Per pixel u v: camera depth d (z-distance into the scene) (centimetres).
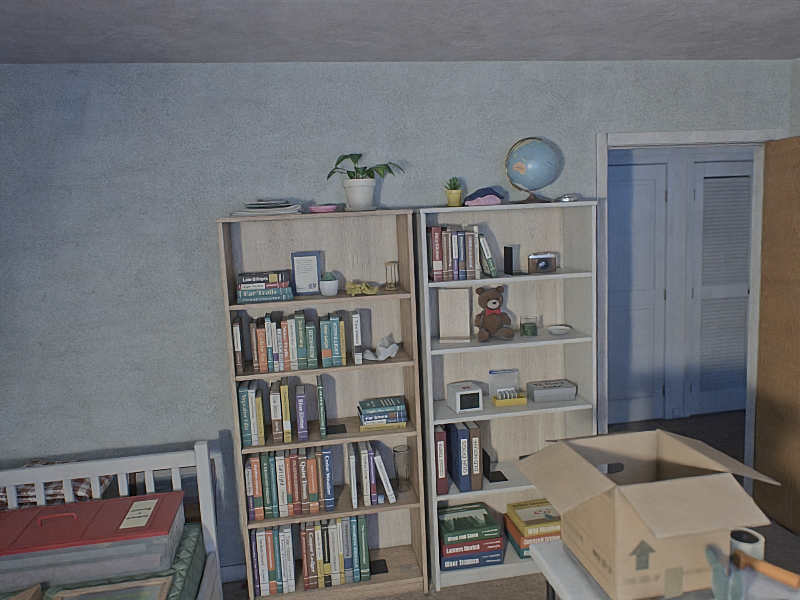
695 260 469.3
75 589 194.3
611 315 463.4
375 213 248.6
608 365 468.1
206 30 217.4
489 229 288.5
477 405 273.8
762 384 322.4
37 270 259.1
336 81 270.4
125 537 200.8
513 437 304.0
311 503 263.3
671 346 473.2
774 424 315.6
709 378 485.4
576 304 286.3
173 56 248.4
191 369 275.2
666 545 143.4
